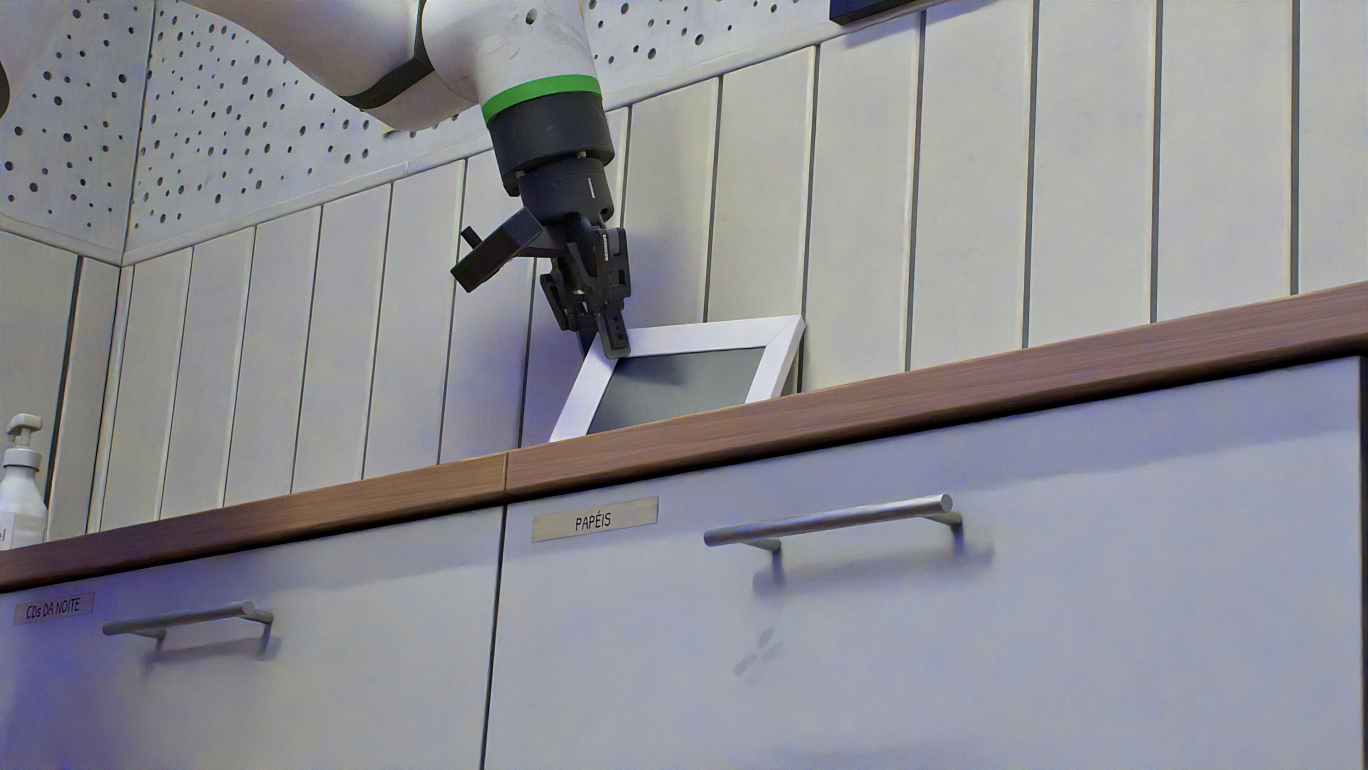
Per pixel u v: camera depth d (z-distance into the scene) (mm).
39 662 1925
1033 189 1948
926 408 1331
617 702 1462
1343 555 1145
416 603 1617
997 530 1291
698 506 1453
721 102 2237
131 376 2827
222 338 2713
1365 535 1145
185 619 1734
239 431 2647
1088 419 1266
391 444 2455
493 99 2153
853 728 1329
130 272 2886
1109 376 1249
